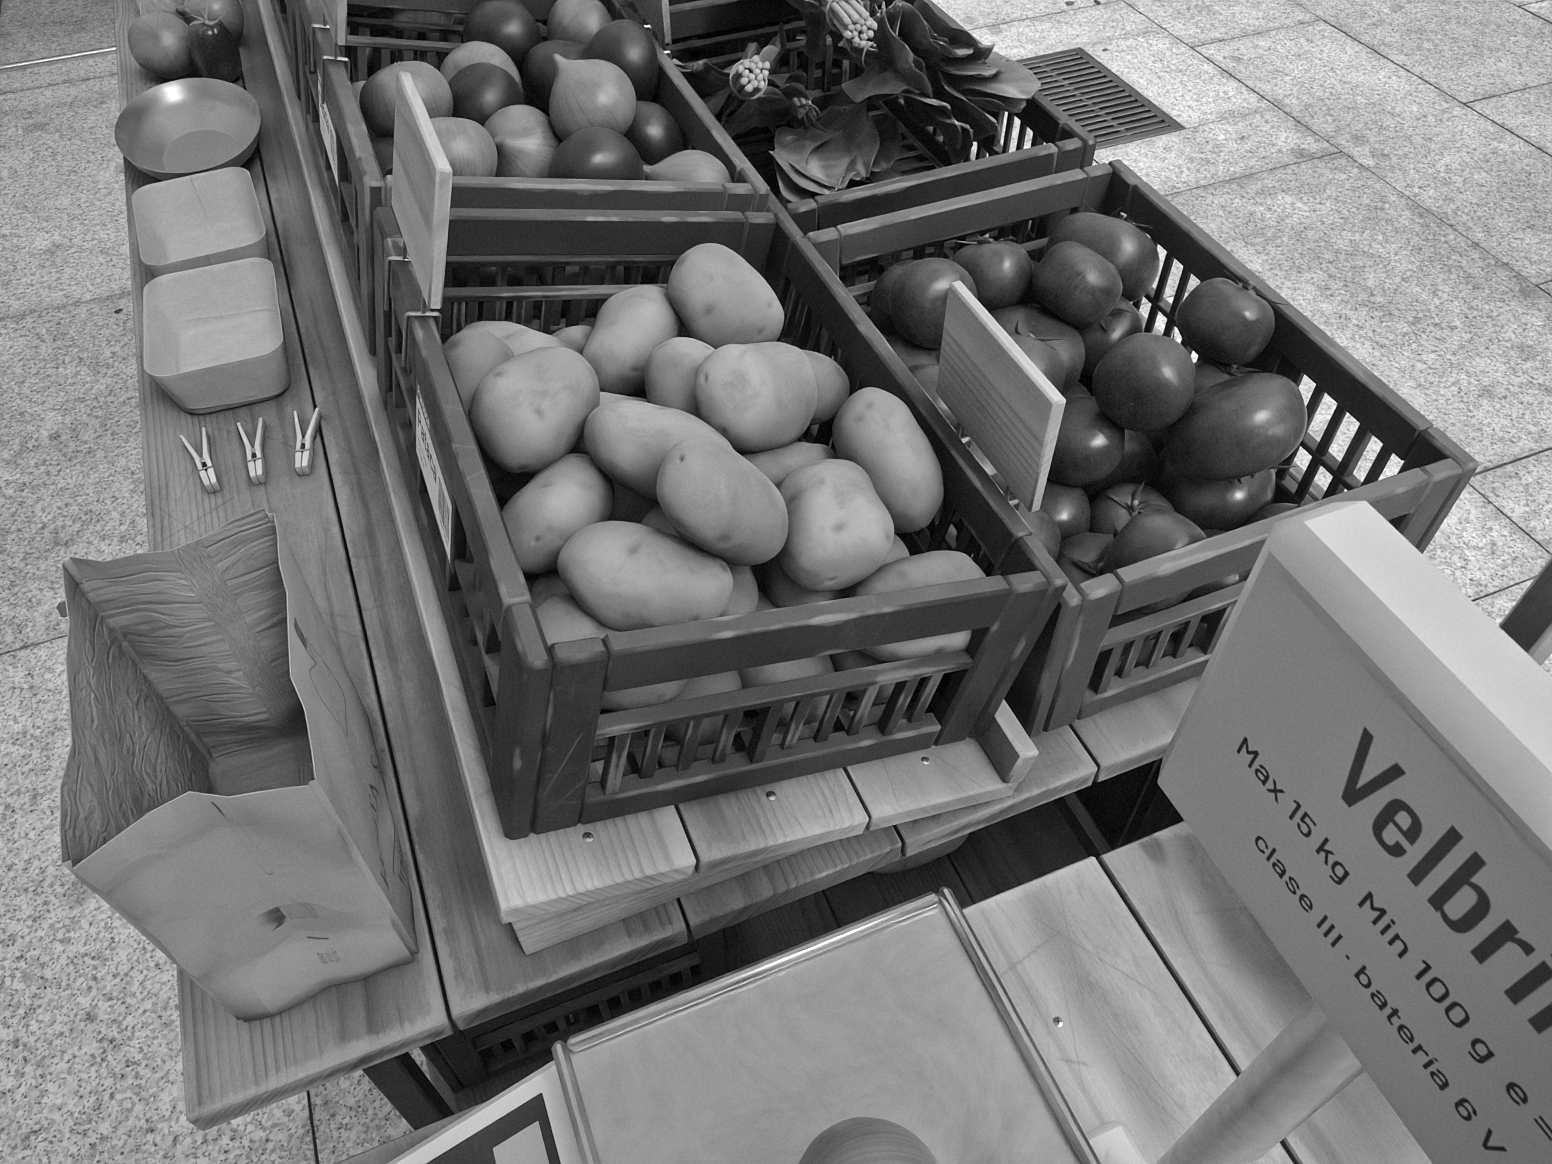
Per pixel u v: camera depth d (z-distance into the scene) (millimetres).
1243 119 2938
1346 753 263
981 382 651
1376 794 257
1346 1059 314
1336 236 2584
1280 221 2626
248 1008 617
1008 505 649
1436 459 717
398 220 673
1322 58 3158
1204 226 2615
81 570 596
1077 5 3393
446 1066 1038
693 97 968
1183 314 809
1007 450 645
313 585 842
